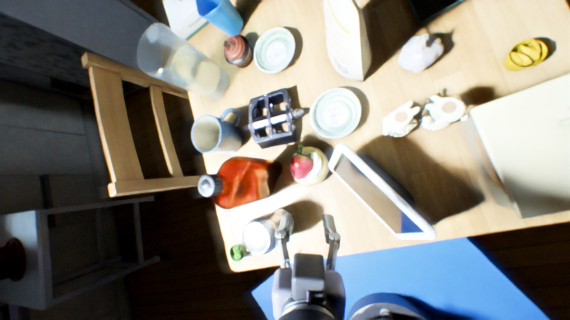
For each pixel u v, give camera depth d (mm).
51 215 1475
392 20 408
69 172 1634
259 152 517
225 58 512
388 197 313
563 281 808
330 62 452
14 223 1098
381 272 529
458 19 369
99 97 628
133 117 1754
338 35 313
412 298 503
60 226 1501
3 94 1444
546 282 826
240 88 538
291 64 486
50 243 1433
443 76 377
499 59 348
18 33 1024
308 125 471
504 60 344
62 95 1742
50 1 1054
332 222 251
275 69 486
